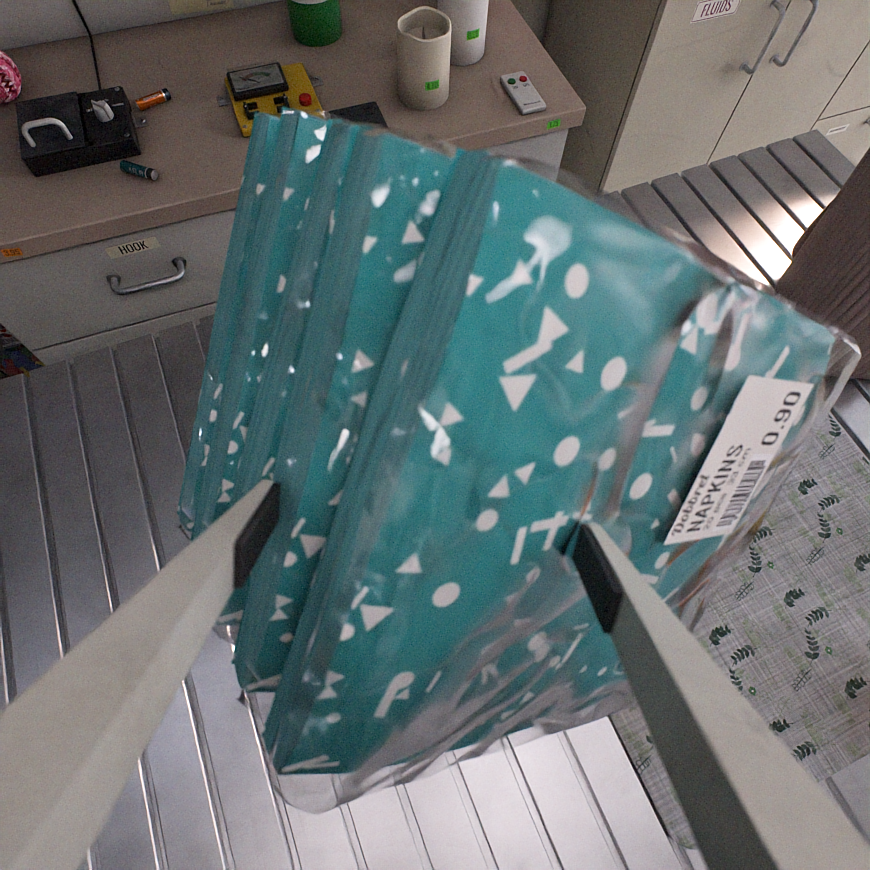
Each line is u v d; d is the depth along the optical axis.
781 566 0.694
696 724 0.090
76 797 0.068
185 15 0.928
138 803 0.582
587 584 0.143
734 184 0.972
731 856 0.078
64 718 0.074
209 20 0.931
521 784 0.605
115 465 0.737
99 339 0.937
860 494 0.736
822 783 0.600
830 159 1.001
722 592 0.680
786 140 1.020
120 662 0.084
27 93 0.847
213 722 0.614
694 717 0.091
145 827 0.573
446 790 0.591
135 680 0.082
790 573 0.691
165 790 0.587
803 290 0.759
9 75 0.803
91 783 0.071
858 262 0.651
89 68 0.874
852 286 0.664
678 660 0.104
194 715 0.625
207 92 0.856
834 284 0.695
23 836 0.060
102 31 0.909
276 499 0.148
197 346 0.816
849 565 0.696
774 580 0.687
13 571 0.678
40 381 0.787
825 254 0.716
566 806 0.587
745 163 0.999
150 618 0.094
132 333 0.951
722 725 0.090
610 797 0.591
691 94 1.352
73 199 0.760
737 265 0.896
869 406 0.793
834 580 0.688
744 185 0.971
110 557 0.688
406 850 0.569
